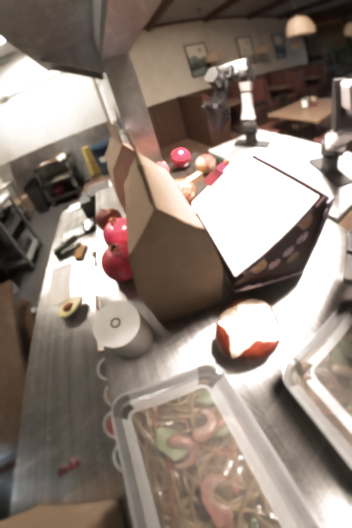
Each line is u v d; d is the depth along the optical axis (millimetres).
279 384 95
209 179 379
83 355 340
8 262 1792
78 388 246
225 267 250
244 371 133
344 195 349
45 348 362
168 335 227
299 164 574
